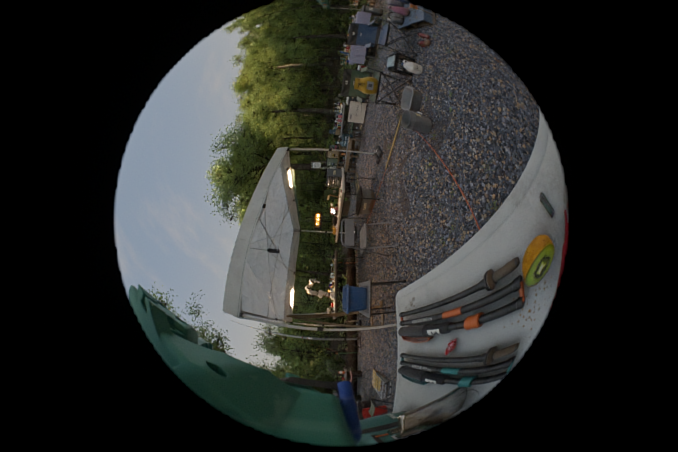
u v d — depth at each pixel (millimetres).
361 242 2445
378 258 3030
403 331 310
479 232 176
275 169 2530
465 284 188
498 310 87
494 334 80
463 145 868
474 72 364
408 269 1800
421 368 184
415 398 141
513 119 271
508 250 110
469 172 848
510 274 96
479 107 543
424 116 1252
